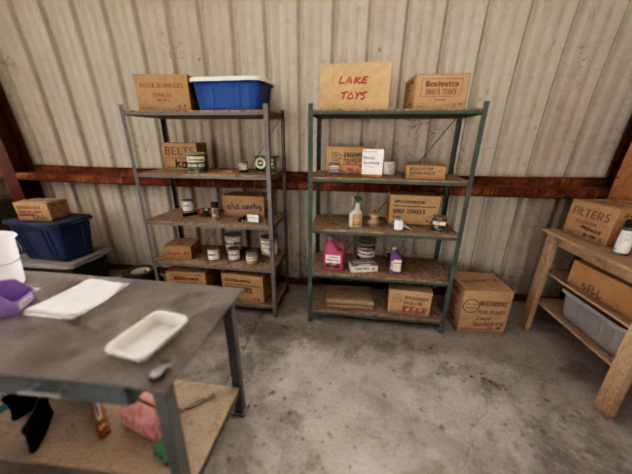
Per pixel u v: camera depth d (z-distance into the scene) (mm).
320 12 2436
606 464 1543
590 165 2529
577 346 2364
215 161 3040
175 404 1046
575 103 2395
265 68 2651
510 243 2884
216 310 1343
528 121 2480
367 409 1791
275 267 2557
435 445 1587
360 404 1824
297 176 2941
